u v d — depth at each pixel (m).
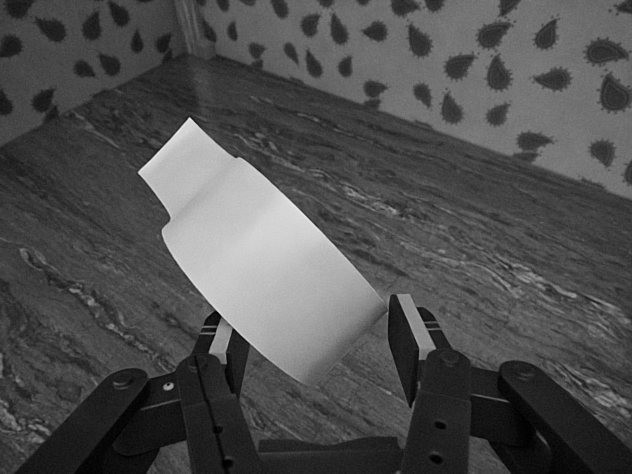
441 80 0.779
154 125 0.881
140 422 0.108
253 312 0.128
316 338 0.136
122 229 0.680
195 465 0.079
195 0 1.019
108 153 0.818
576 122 0.685
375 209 0.703
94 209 0.712
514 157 0.788
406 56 0.791
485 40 0.690
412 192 0.731
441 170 0.770
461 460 0.079
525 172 0.763
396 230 0.671
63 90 0.890
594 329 0.547
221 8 0.991
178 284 0.605
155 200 0.725
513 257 0.631
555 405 0.099
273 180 0.757
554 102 0.686
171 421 0.111
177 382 0.111
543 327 0.551
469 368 0.113
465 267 0.619
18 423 0.476
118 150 0.824
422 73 0.793
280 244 0.129
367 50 0.832
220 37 1.053
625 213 0.690
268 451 0.090
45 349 0.538
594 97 0.647
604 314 0.562
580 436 0.090
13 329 0.558
